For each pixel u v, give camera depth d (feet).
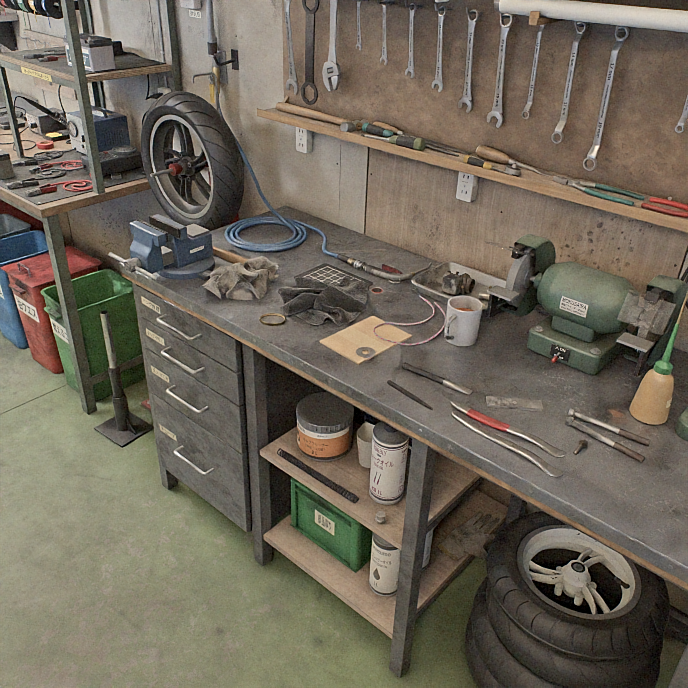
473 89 5.520
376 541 5.793
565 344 4.962
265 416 5.970
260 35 6.959
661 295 4.565
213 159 6.828
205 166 7.515
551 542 5.692
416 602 5.500
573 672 4.949
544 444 4.205
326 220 7.323
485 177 5.291
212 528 7.271
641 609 5.018
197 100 6.886
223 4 7.145
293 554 6.441
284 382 6.213
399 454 5.297
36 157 8.777
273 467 6.582
